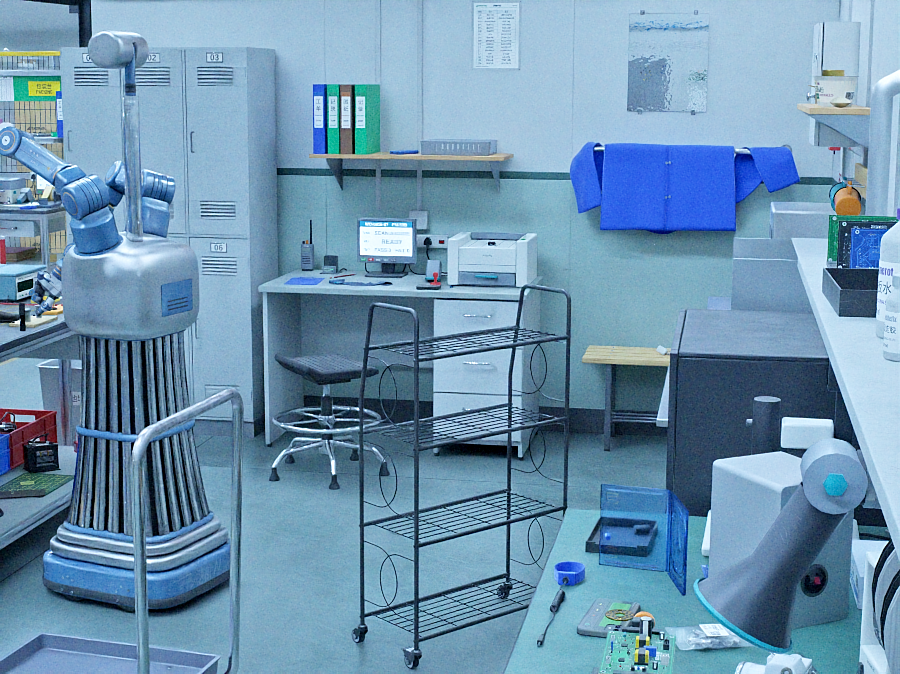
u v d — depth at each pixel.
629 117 6.677
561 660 2.289
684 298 6.771
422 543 4.095
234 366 6.778
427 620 4.535
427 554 5.167
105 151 6.718
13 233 9.706
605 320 6.858
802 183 6.582
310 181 7.013
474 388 6.392
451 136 6.847
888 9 4.377
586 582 2.647
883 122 3.746
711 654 2.314
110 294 4.464
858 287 2.369
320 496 5.879
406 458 6.476
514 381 6.352
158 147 6.667
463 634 4.422
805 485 1.873
